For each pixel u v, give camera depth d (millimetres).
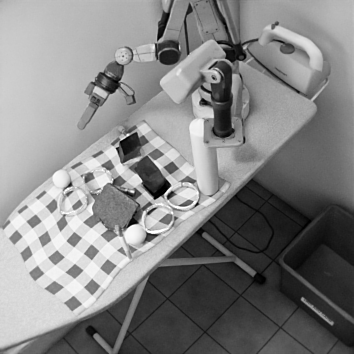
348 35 1204
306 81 1206
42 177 1223
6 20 885
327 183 1712
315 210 1889
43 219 1061
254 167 1099
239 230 1968
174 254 1928
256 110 1203
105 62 1163
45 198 1095
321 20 1240
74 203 1080
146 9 1161
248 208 2027
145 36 1216
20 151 1114
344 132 1467
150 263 977
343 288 1767
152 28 1218
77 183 1113
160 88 1390
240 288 1815
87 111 1049
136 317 1780
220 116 723
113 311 1801
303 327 1695
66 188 1107
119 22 1119
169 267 1895
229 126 747
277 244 1913
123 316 1786
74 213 1052
